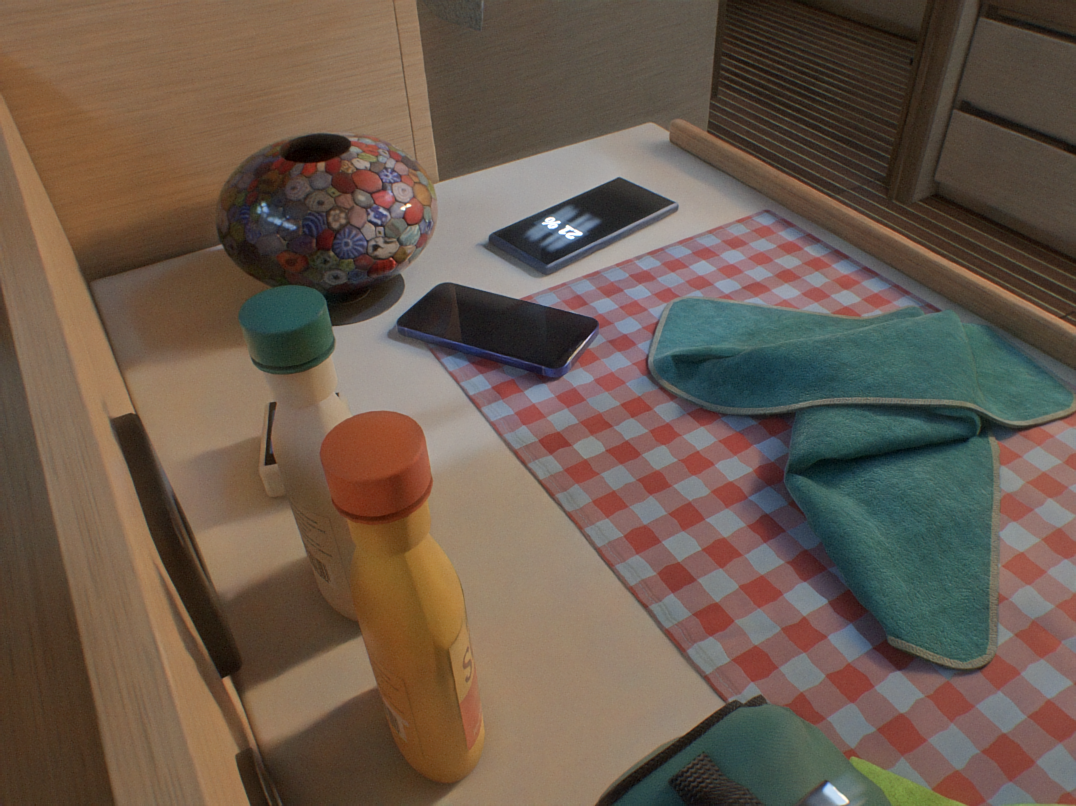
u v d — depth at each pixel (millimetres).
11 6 548
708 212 715
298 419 346
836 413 487
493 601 422
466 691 322
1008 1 1964
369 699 384
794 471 465
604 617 414
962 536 440
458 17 807
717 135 2705
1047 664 388
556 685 387
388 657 300
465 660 314
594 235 673
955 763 354
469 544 450
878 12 3347
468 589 428
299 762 363
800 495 452
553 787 352
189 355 583
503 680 389
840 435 470
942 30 2053
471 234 698
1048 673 384
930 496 451
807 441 472
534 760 361
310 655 402
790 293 619
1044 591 418
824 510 441
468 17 804
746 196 735
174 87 622
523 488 480
